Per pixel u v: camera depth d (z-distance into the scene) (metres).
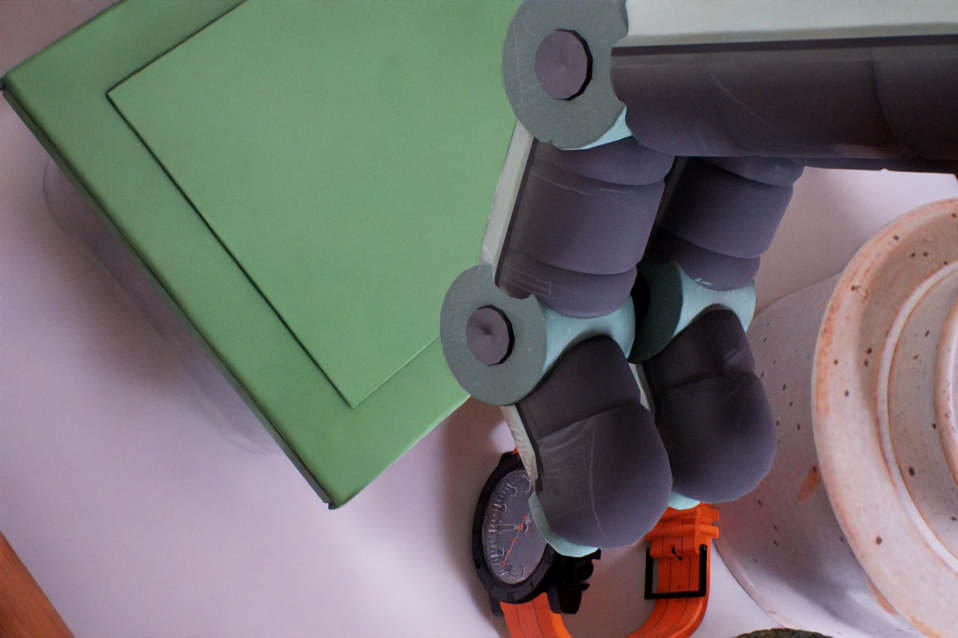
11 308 0.455
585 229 0.142
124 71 0.405
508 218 0.145
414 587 0.484
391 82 0.432
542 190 0.142
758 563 0.513
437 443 0.497
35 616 0.396
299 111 0.420
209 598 0.460
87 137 0.398
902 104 0.120
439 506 0.493
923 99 0.119
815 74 0.123
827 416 0.460
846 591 0.487
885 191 0.584
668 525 0.509
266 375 0.403
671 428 0.154
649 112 0.134
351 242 0.418
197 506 0.464
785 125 0.127
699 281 0.154
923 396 0.454
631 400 0.148
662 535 0.509
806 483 0.479
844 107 0.123
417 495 0.491
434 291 0.424
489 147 0.439
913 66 0.118
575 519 0.146
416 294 0.422
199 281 0.401
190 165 0.405
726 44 0.128
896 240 0.482
